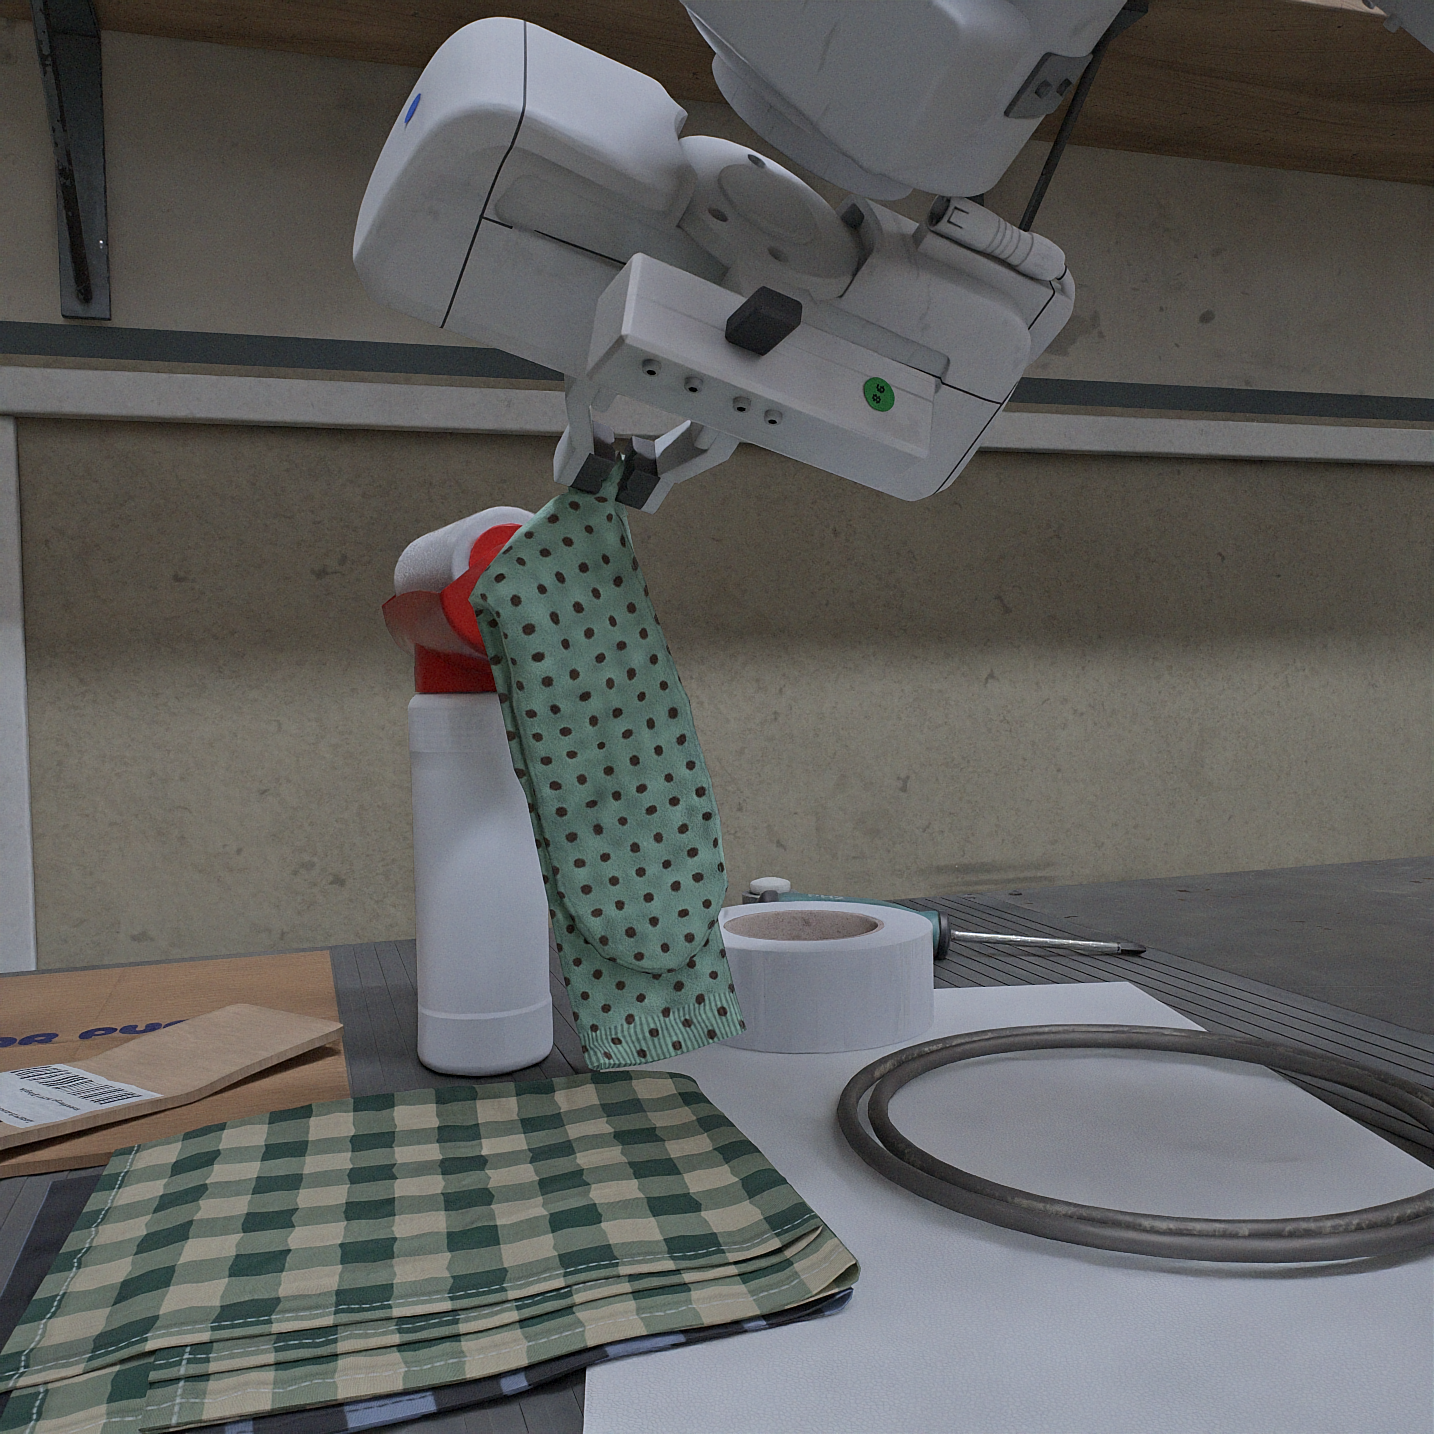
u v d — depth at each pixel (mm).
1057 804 935
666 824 453
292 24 727
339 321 777
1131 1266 333
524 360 811
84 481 737
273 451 767
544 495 817
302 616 774
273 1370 287
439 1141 418
